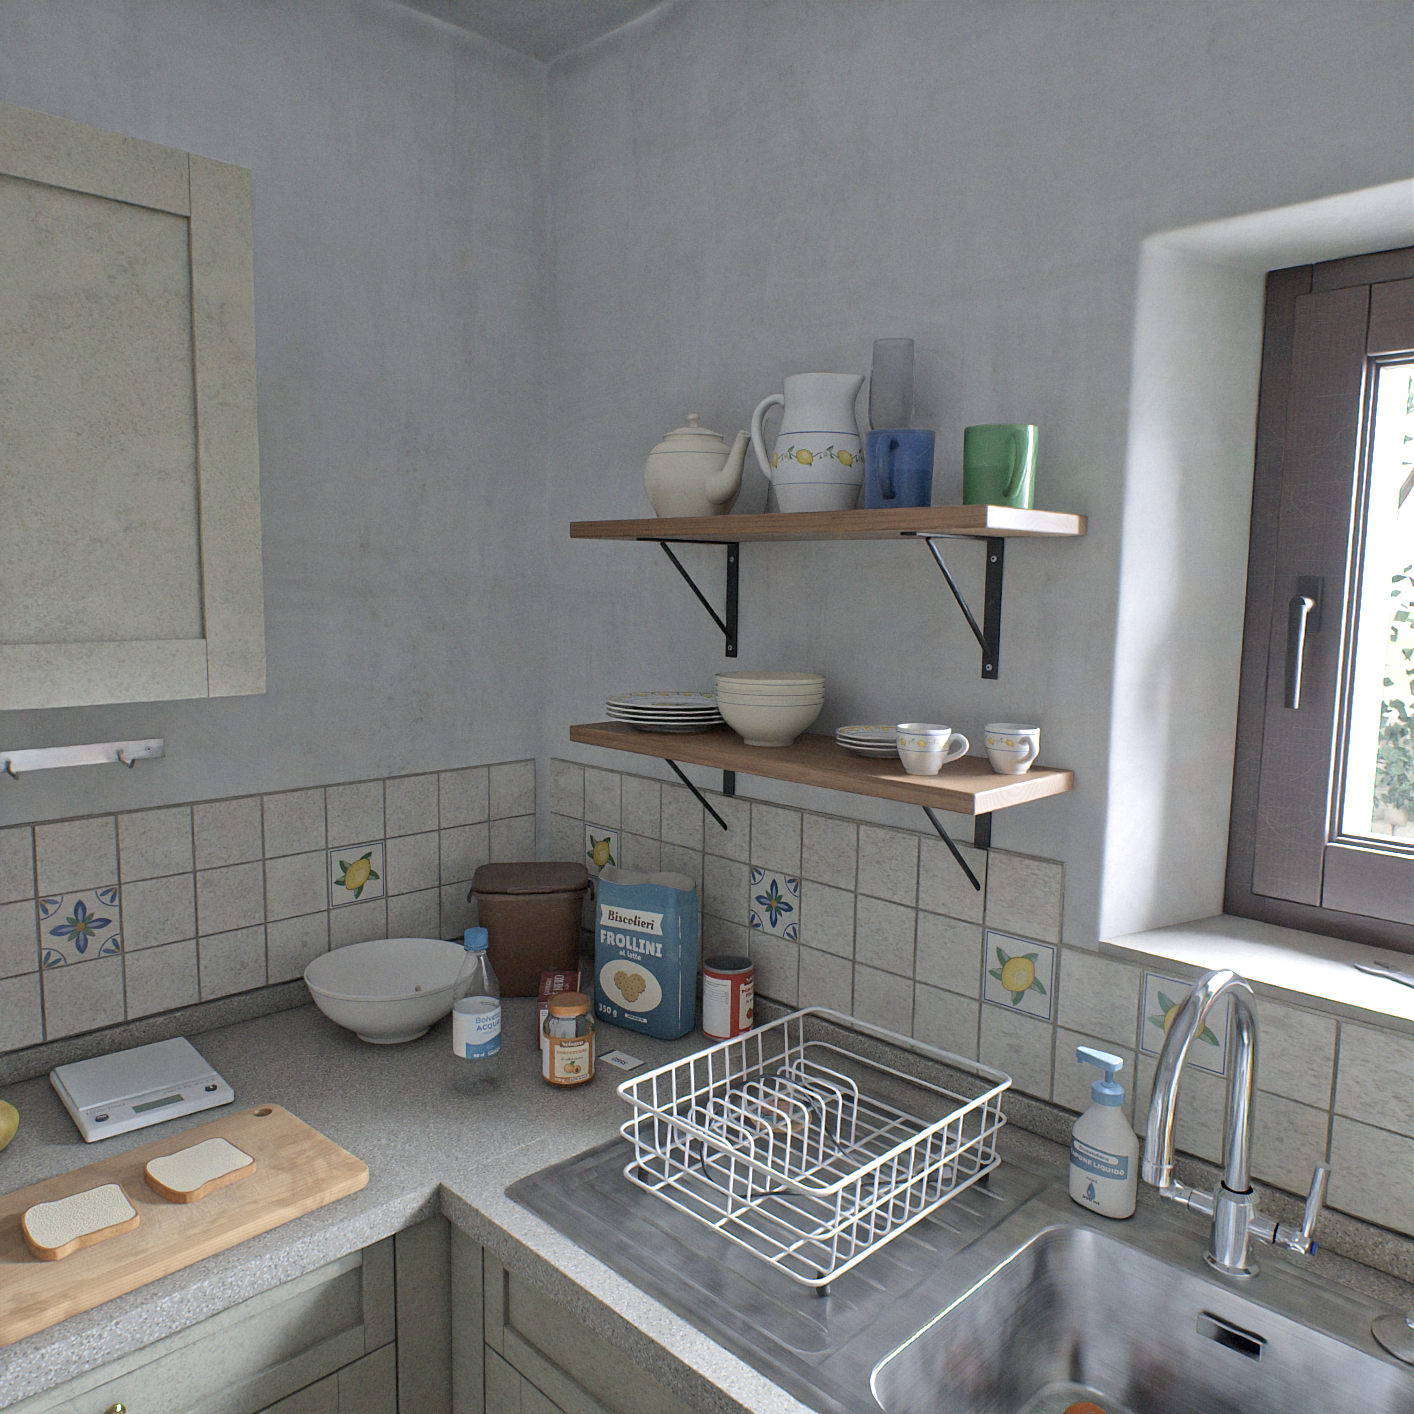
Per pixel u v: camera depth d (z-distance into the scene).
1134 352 1.238
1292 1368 1.032
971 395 1.379
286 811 1.704
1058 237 1.285
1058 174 1.282
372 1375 1.241
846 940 1.574
